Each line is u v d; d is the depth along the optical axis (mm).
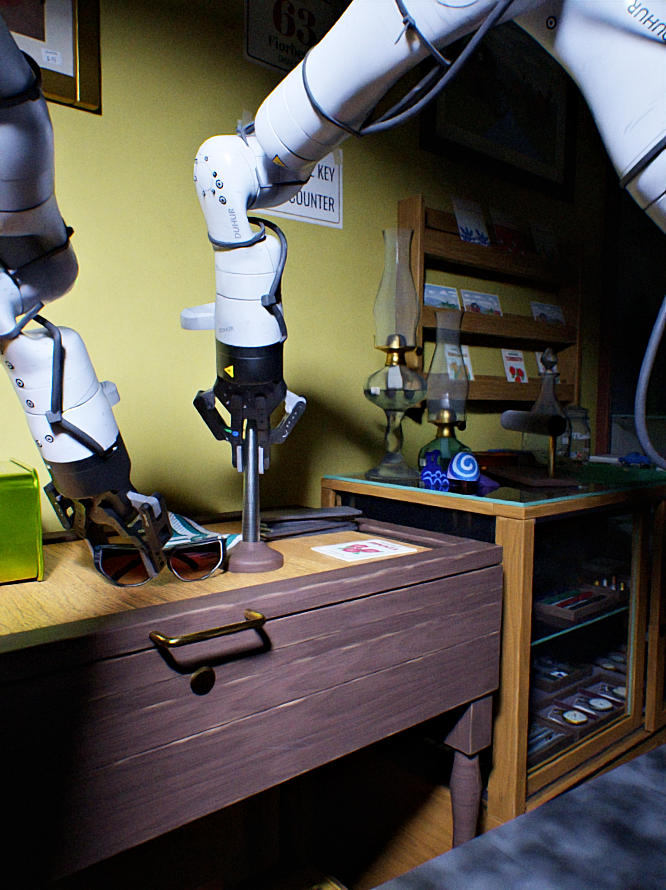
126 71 1087
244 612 694
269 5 1248
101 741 605
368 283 1446
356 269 1422
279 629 725
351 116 574
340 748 792
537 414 1291
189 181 1168
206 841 1268
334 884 1161
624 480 1326
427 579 872
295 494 1354
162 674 640
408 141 1497
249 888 1221
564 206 1899
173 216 1153
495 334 1637
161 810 647
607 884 427
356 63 525
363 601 802
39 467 1037
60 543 978
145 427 1143
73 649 584
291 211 1306
